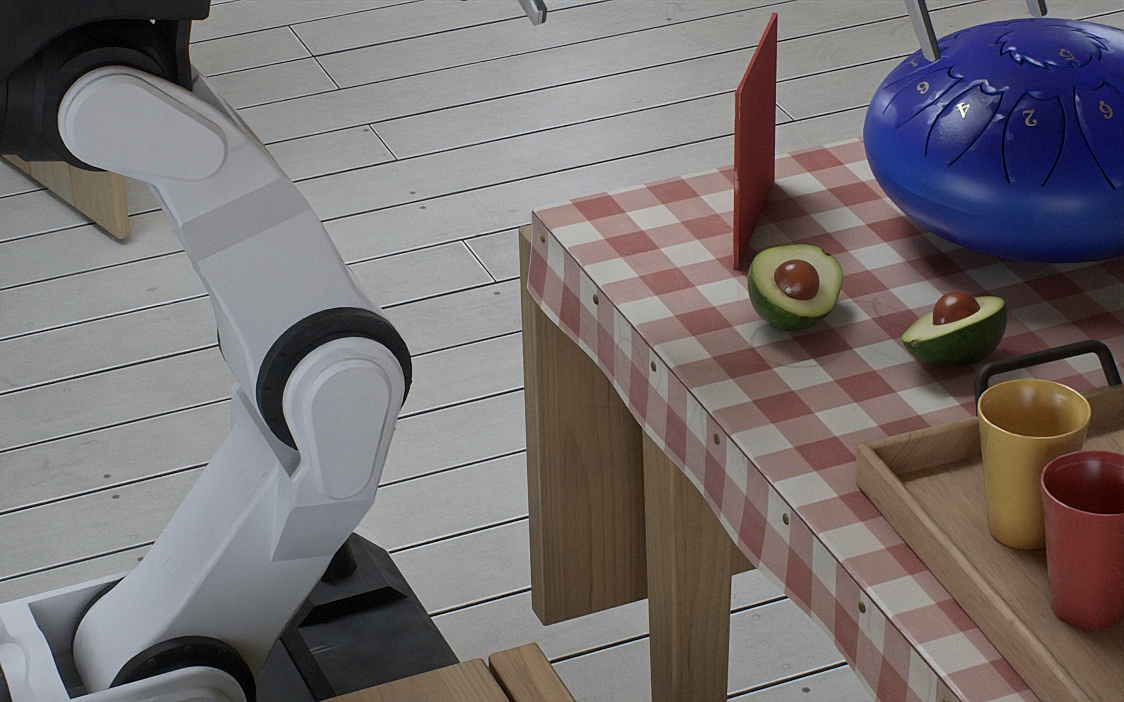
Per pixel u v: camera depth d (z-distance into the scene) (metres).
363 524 3.196
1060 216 2.075
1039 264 2.188
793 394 2.024
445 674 2.222
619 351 2.160
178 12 2.131
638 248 2.225
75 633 2.516
